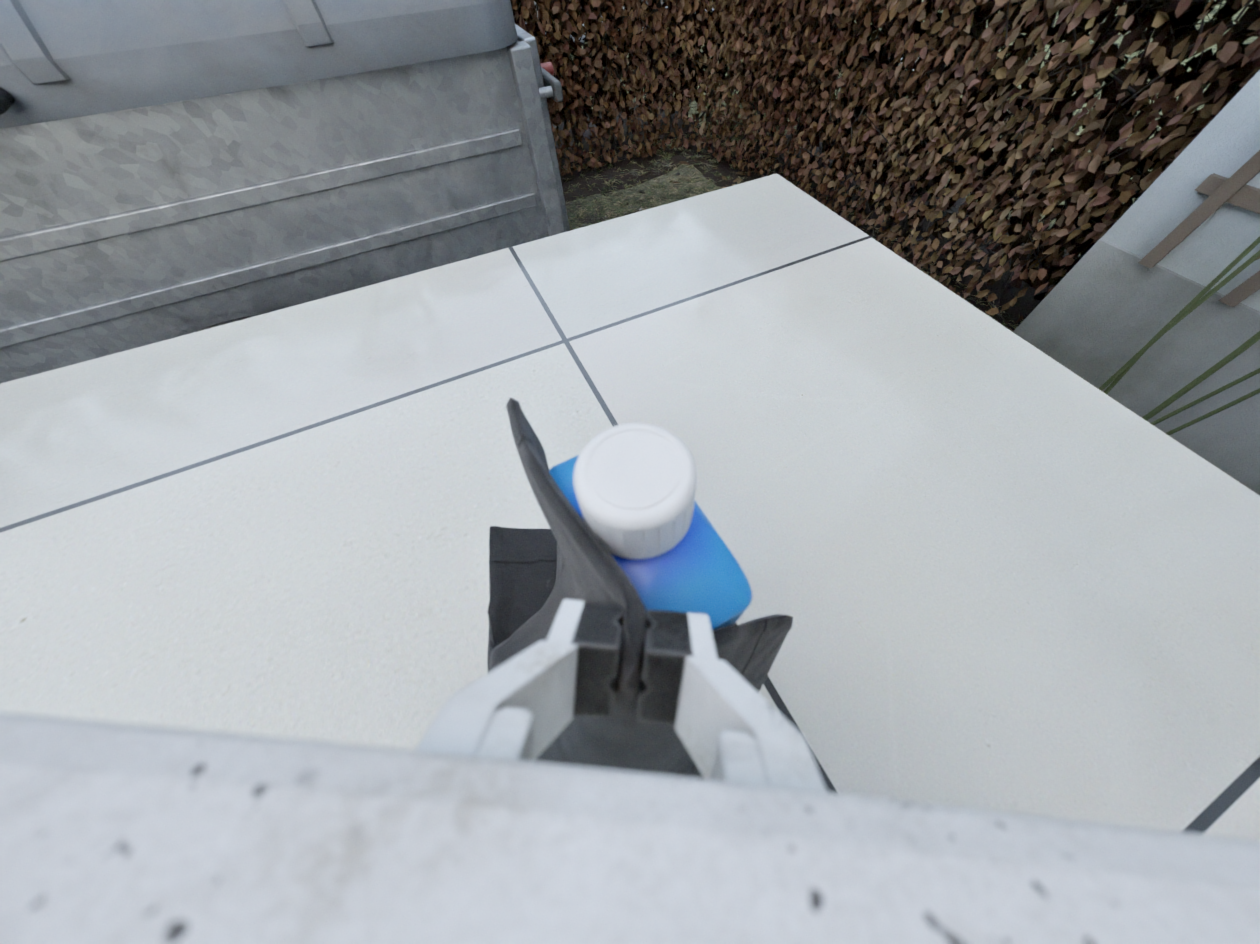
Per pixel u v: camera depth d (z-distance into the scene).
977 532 0.278
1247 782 0.207
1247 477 0.916
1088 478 0.299
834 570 0.266
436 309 0.414
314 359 0.378
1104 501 0.289
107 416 0.345
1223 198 0.783
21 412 0.348
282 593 0.263
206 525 0.290
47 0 0.445
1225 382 0.887
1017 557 0.269
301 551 0.278
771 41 1.531
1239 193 0.773
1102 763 0.211
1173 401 0.945
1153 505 0.287
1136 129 0.930
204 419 0.341
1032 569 0.264
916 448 0.316
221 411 0.346
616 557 0.120
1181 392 0.926
